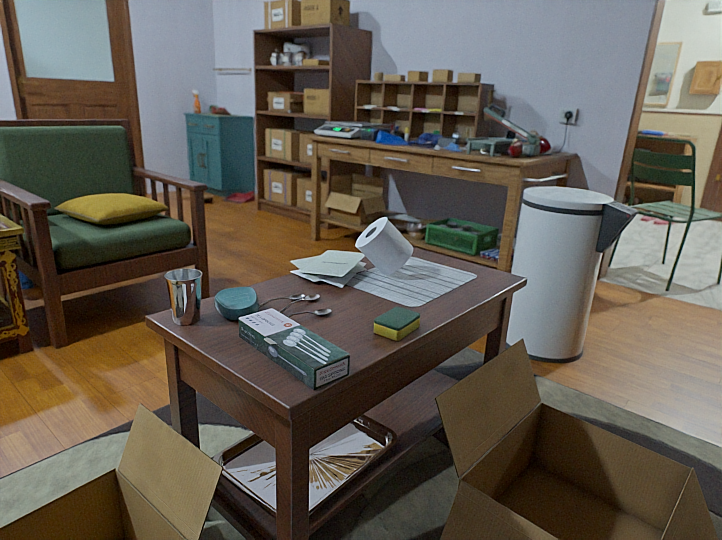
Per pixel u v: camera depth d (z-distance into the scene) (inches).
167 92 196.13
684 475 47.46
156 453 41.57
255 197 202.52
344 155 130.87
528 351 83.79
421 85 135.43
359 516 50.36
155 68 190.39
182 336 39.39
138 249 86.50
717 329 98.51
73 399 67.48
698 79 188.36
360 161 127.75
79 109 178.13
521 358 55.17
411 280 53.64
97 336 84.69
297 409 31.58
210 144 195.01
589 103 116.41
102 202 88.72
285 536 36.72
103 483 43.51
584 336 84.70
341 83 147.67
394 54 149.00
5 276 73.92
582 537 48.89
